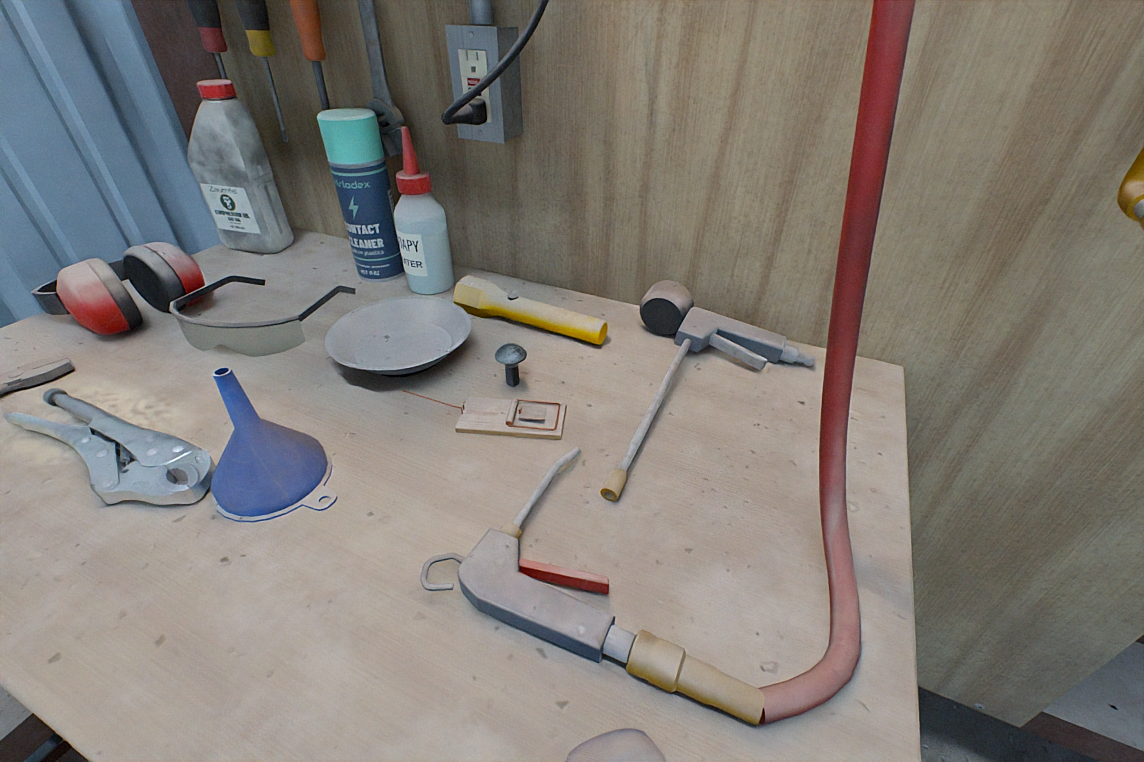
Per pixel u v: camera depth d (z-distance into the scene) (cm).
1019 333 51.3
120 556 37.6
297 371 55.6
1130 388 49.8
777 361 56.9
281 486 40.2
